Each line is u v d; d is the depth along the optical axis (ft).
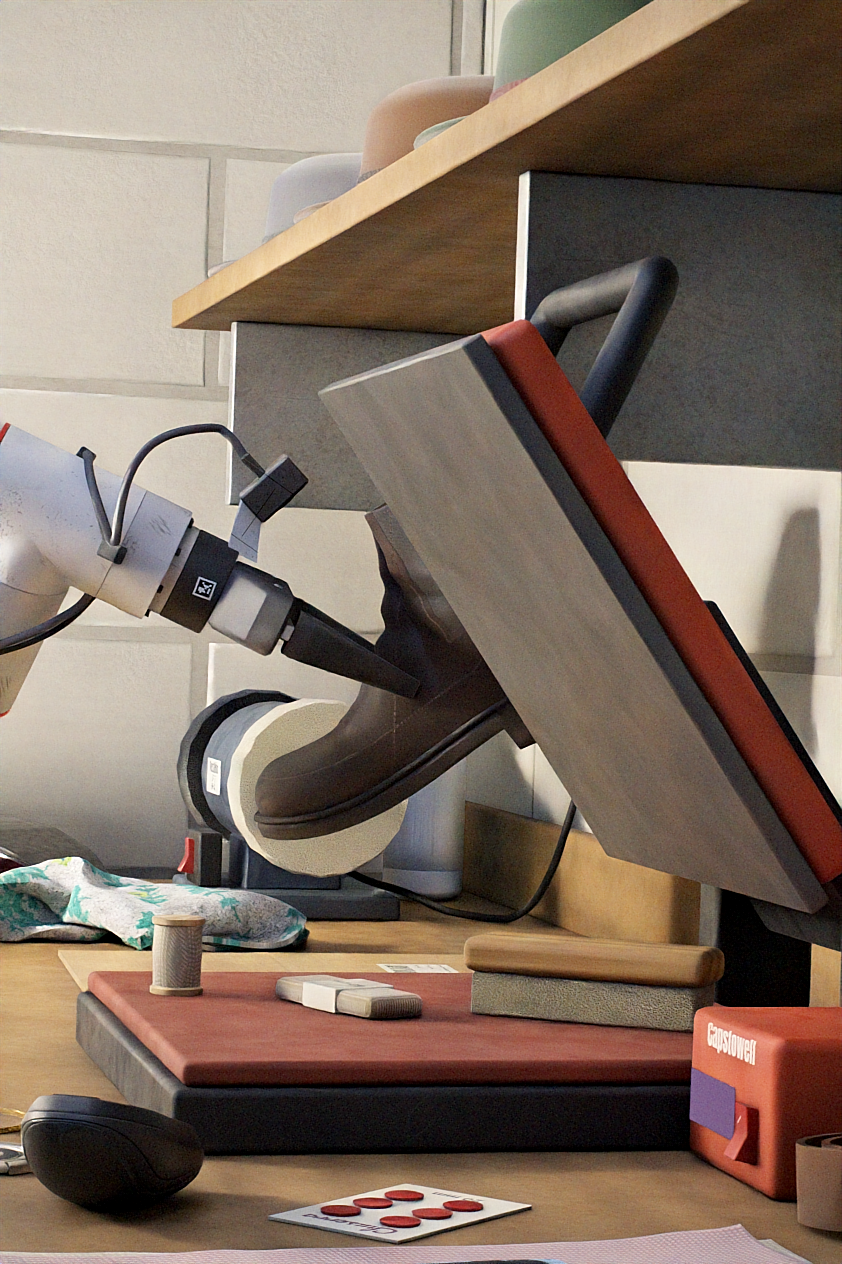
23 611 6.221
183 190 8.763
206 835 7.769
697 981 4.739
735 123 4.759
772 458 5.434
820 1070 4.067
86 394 8.698
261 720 7.511
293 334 8.245
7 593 6.190
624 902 7.142
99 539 6.133
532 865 7.930
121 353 8.723
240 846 7.852
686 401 5.391
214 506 8.794
